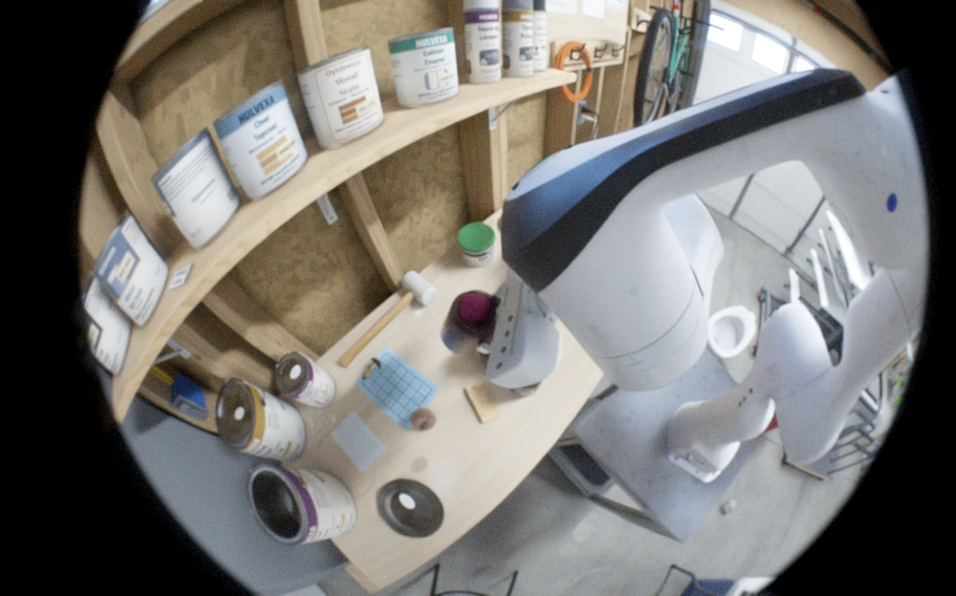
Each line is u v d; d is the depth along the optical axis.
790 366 0.172
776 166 1.540
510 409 0.507
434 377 0.557
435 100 0.380
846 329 0.101
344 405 0.488
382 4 0.396
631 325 0.128
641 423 0.444
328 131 0.283
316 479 0.287
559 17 0.645
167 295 0.129
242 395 0.303
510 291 0.362
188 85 0.156
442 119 0.349
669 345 0.128
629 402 0.482
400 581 0.472
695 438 0.328
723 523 0.509
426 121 0.334
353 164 0.277
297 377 0.417
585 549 0.655
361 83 0.271
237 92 0.263
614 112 1.519
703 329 0.136
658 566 0.454
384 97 0.557
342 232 0.648
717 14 1.139
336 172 0.263
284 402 0.425
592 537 0.704
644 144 0.100
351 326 0.814
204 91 0.196
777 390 0.182
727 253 1.920
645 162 0.100
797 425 0.122
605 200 0.111
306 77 0.223
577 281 0.128
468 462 0.424
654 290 0.122
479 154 0.816
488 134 0.737
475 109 0.387
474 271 0.765
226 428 0.237
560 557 0.637
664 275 0.123
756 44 1.055
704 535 0.504
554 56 0.716
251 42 0.229
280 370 0.416
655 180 0.101
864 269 0.460
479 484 0.390
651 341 0.129
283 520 0.181
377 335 0.625
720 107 0.077
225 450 0.270
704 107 0.087
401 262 0.891
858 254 0.541
